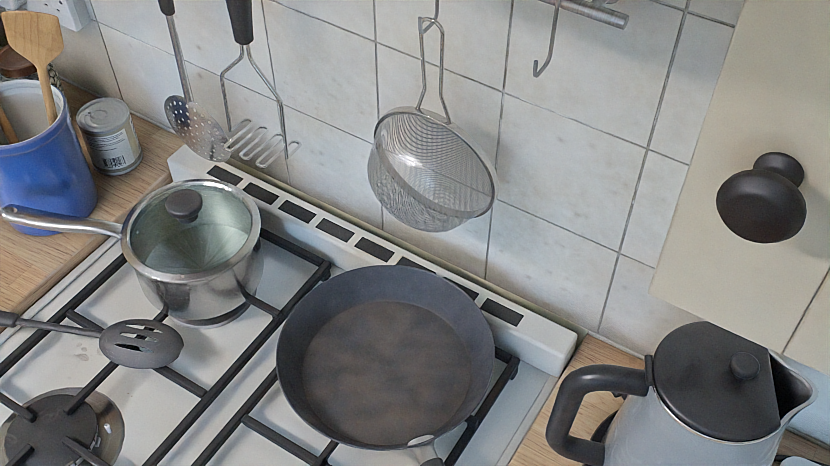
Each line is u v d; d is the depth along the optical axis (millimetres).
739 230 361
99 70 1294
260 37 1040
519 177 955
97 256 1163
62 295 1127
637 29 754
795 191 344
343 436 951
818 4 316
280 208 1157
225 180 1190
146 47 1187
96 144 1191
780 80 344
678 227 422
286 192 1248
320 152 1126
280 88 1083
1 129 1145
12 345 1078
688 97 771
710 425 741
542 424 985
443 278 1044
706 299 444
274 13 998
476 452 987
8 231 1167
